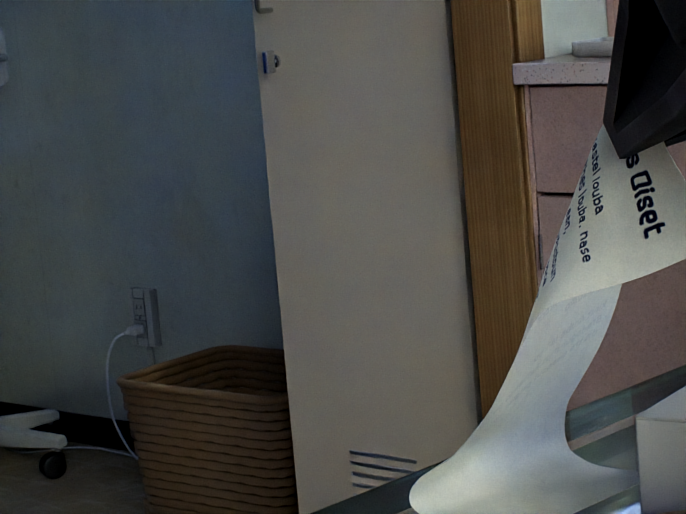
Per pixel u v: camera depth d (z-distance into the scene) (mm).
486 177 2881
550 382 491
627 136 427
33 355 4431
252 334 3945
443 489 493
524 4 2814
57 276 4324
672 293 2716
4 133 4359
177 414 3625
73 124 4198
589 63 2722
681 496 453
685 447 451
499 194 2871
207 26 3876
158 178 4049
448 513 486
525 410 496
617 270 428
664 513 427
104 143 4142
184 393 3589
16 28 4268
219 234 3958
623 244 429
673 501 455
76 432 4364
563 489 498
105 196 4170
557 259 439
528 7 2821
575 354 491
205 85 3909
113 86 4091
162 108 4004
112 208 4162
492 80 2843
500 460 506
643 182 431
